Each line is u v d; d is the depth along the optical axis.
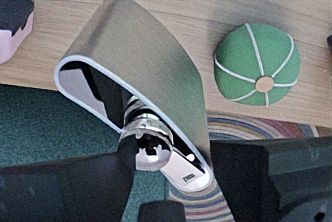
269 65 0.243
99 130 0.468
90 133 0.461
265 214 0.084
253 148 0.091
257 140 0.109
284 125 1.394
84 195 0.096
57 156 0.421
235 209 0.118
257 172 0.090
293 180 0.074
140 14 0.187
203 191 1.722
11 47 0.221
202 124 0.173
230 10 0.261
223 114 1.349
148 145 0.121
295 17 0.264
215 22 0.269
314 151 0.077
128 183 0.141
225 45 0.253
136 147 0.121
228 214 1.906
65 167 0.086
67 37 0.276
